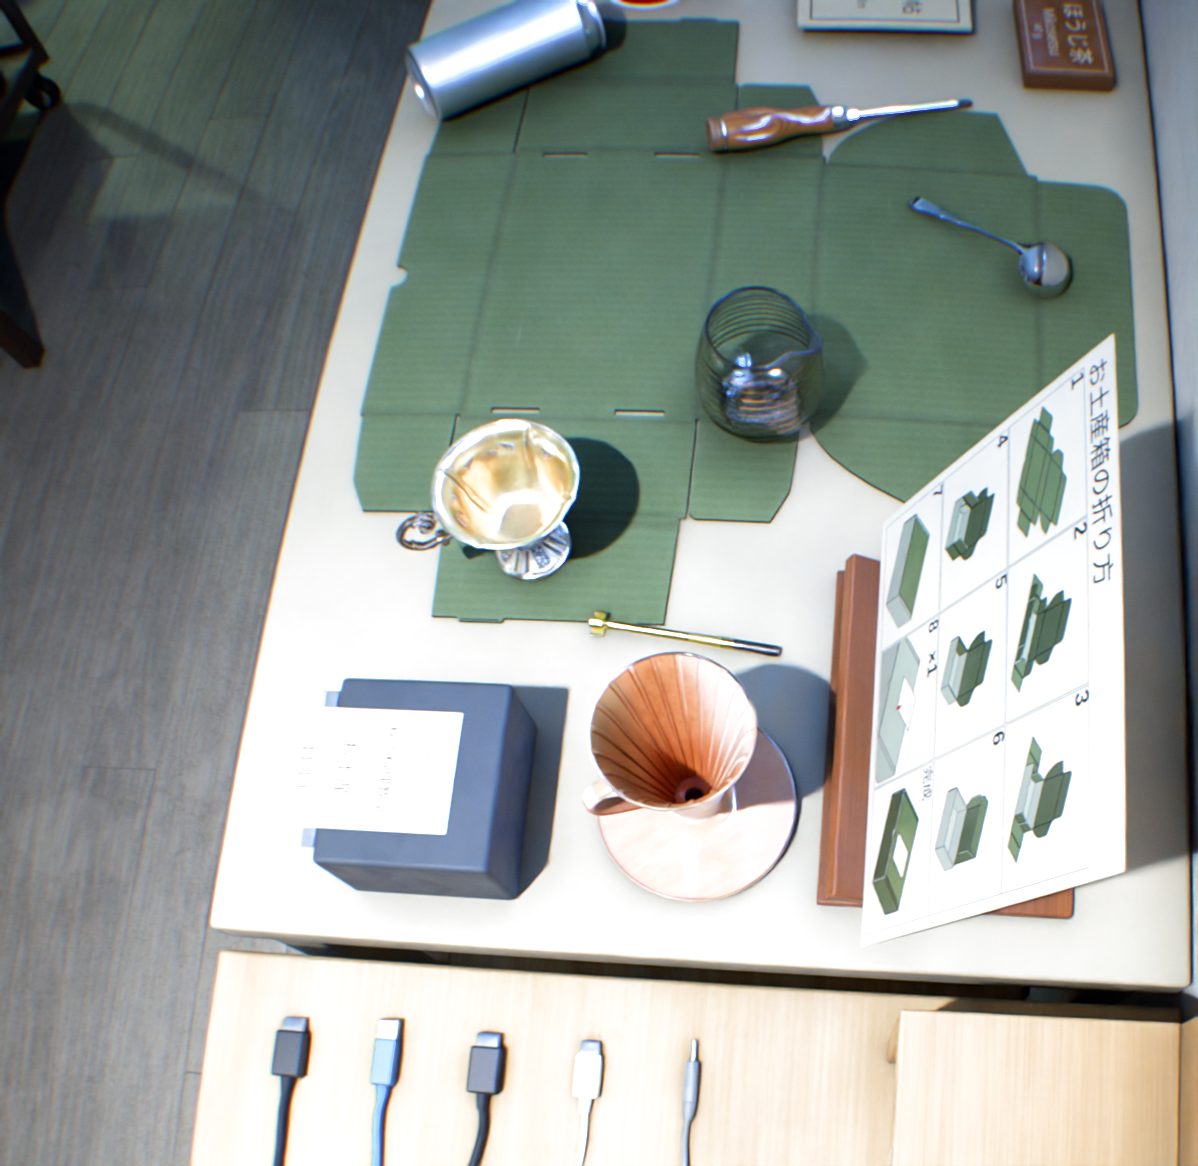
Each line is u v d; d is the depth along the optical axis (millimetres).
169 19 2026
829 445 870
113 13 2040
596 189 932
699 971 1126
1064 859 595
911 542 790
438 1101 783
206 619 1699
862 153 939
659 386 884
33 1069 1543
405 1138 777
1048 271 879
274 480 1753
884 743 778
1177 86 884
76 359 1820
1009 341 892
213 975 1573
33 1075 1541
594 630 834
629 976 1126
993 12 986
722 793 717
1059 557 639
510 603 842
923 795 725
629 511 858
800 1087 784
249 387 1795
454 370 890
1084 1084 645
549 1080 786
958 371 885
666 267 911
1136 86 964
